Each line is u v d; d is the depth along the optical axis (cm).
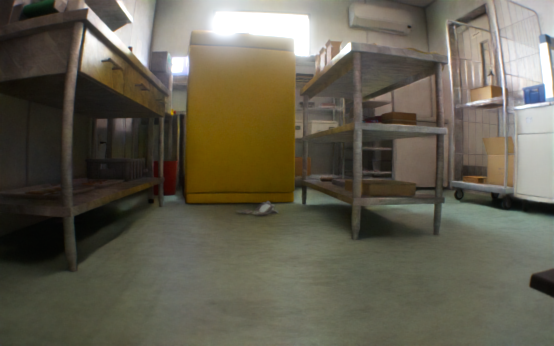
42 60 95.6
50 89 119.9
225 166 270.8
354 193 158.5
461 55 401.0
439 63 160.3
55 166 188.2
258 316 79.0
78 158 224.4
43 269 94.5
